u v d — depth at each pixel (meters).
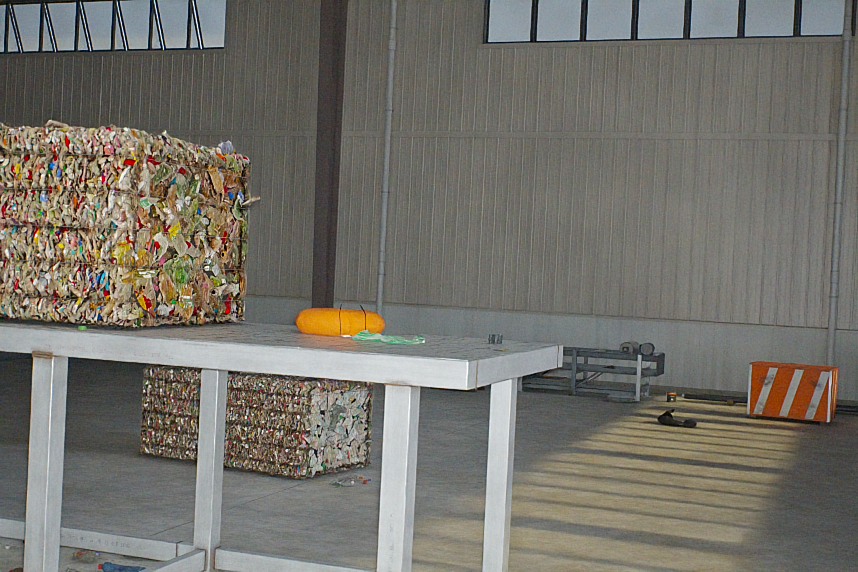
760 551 8.153
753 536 8.634
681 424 15.018
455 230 20.698
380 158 21.206
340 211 21.465
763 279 18.925
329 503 9.085
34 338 4.734
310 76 21.673
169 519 8.255
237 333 5.005
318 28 21.642
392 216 21.119
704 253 19.257
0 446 10.989
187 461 10.668
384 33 21.198
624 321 19.678
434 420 14.480
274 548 7.561
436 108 20.835
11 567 6.800
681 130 19.398
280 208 21.878
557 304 20.083
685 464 11.926
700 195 19.286
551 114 20.143
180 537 7.735
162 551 6.084
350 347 4.469
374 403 15.998
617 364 19.712
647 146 19.581
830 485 11.069
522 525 8.625
